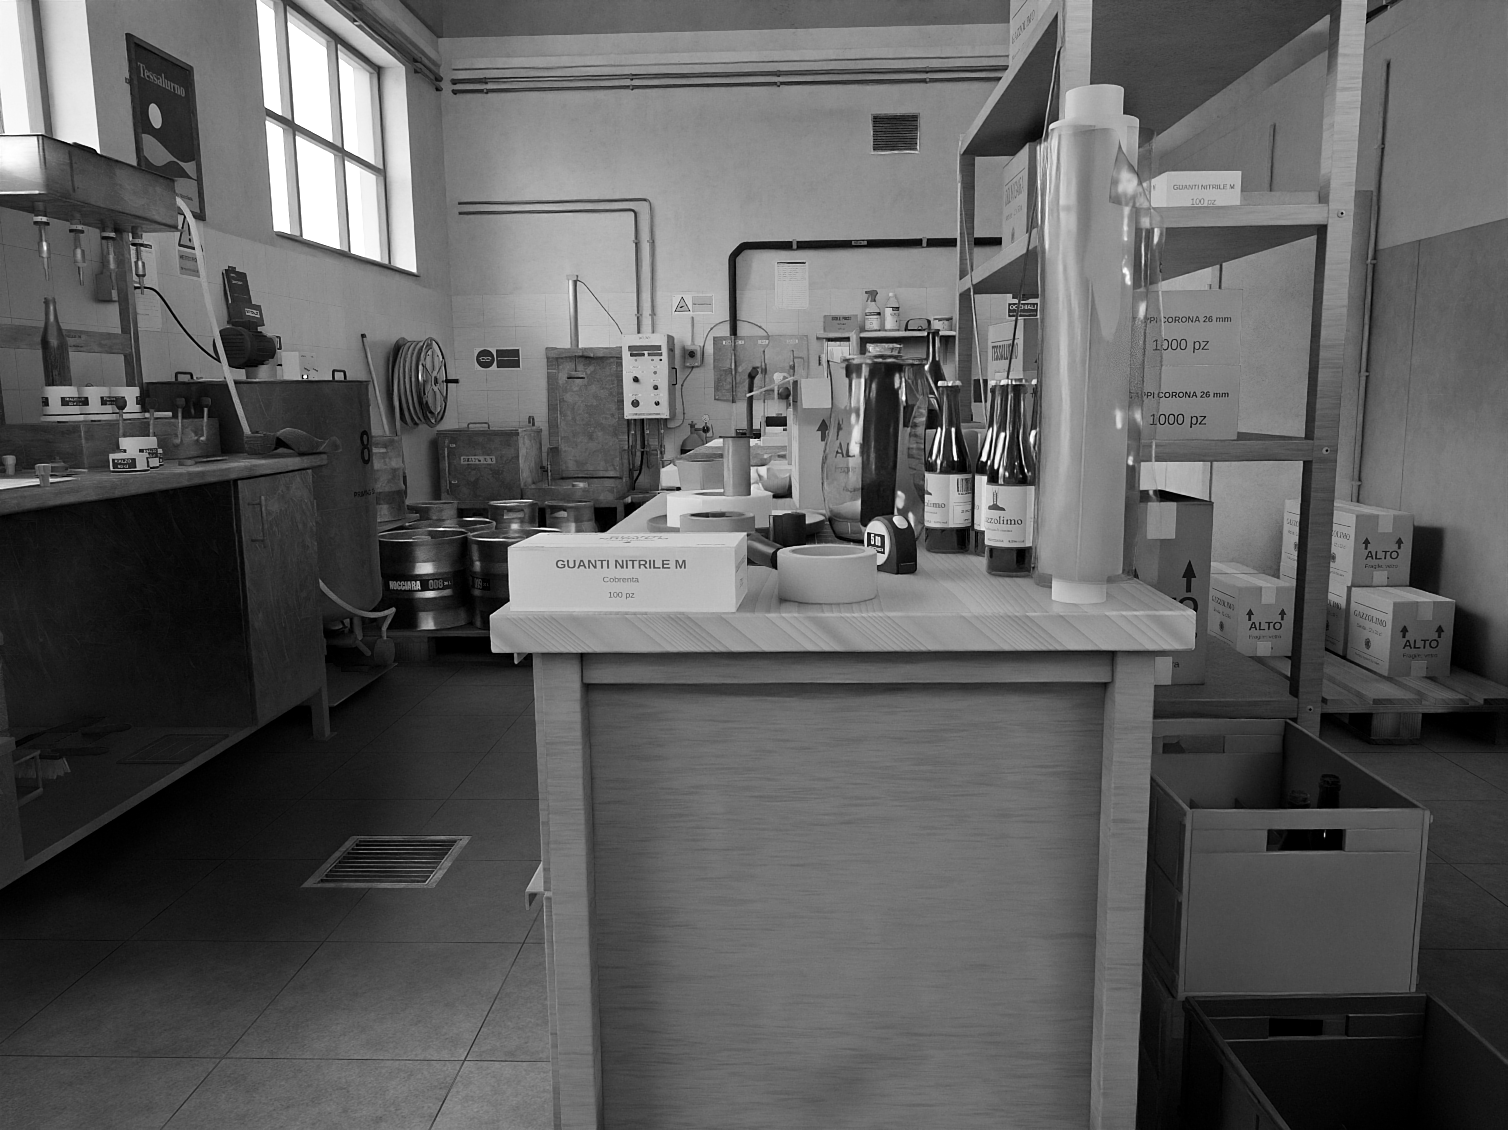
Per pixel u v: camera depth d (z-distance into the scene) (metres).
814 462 2.084
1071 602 1.160
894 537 1.346
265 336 3.829
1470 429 3.727
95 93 3.590
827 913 1.245
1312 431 1.800
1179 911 1.445
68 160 2.830
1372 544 3.849
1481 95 3.655
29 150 2.734
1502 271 3.551
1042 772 1.211
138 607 3.078
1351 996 1.380
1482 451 3.662
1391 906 1.430
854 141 6.996
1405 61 4.111
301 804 3.028
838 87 6.952
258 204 4.666
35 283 3.302
